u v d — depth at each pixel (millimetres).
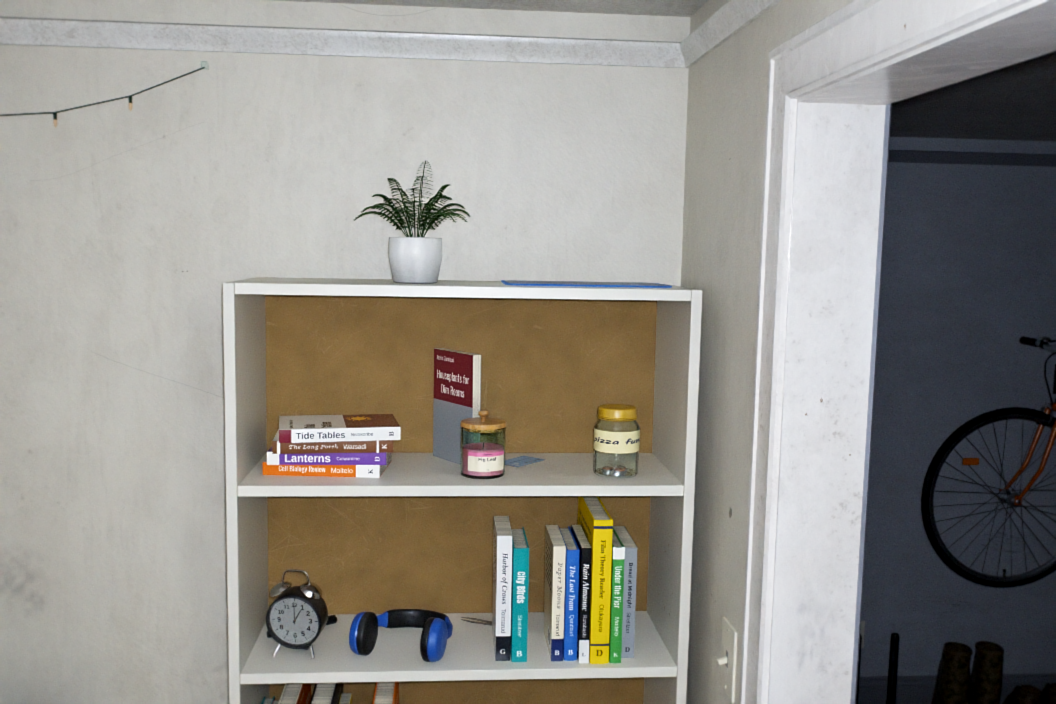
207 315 1846
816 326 1311
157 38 1770
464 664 1681
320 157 1830
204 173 1816
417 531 1890
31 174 1792
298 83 1812
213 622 1914
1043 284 3809
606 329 1875
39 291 1817
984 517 3577
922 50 941
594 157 1871
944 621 3936
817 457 1332
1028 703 3624
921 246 3752
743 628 1429
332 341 1836
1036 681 3982
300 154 1826
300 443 1636
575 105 1857
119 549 1883
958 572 3598
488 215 1867
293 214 1838
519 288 1591
